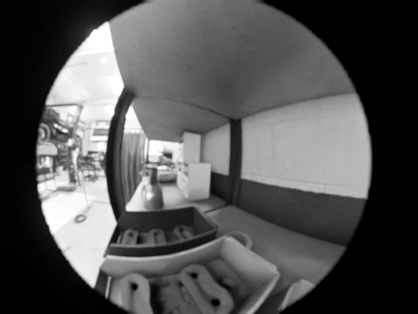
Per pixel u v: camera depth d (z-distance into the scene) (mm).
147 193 284
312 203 109
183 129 589
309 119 123
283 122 210
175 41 56
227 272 76
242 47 62
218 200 456
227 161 471
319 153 107
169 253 92
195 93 226
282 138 221
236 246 92
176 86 189
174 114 366
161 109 311
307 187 136
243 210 349
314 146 121
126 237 104
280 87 125
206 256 100
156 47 59
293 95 125
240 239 173
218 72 139
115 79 1324
